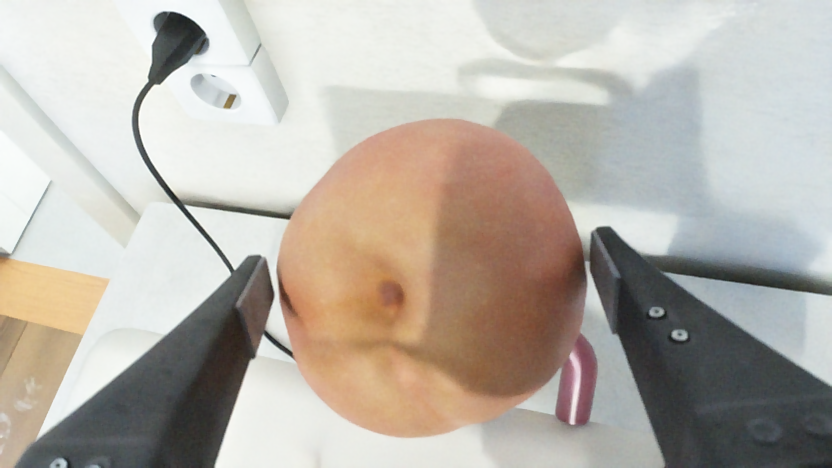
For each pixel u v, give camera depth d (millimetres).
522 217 131
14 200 1610
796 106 360
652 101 388
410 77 426
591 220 520
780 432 83
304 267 143
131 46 468
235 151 565
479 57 394
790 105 360
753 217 461
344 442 218
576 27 354
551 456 204
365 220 132
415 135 143
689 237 505
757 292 502
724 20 323
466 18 369
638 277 125
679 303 115
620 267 129
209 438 113
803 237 466
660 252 536
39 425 1365
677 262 542
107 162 646
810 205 432
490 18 365
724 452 82
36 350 1465
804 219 447
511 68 395
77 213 1658
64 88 541
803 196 426
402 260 129
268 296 153
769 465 79
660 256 541
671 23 335
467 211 127
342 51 420
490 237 127
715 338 104
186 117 536
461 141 139
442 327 127
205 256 608
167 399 105
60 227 1644
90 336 584
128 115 555
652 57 359
